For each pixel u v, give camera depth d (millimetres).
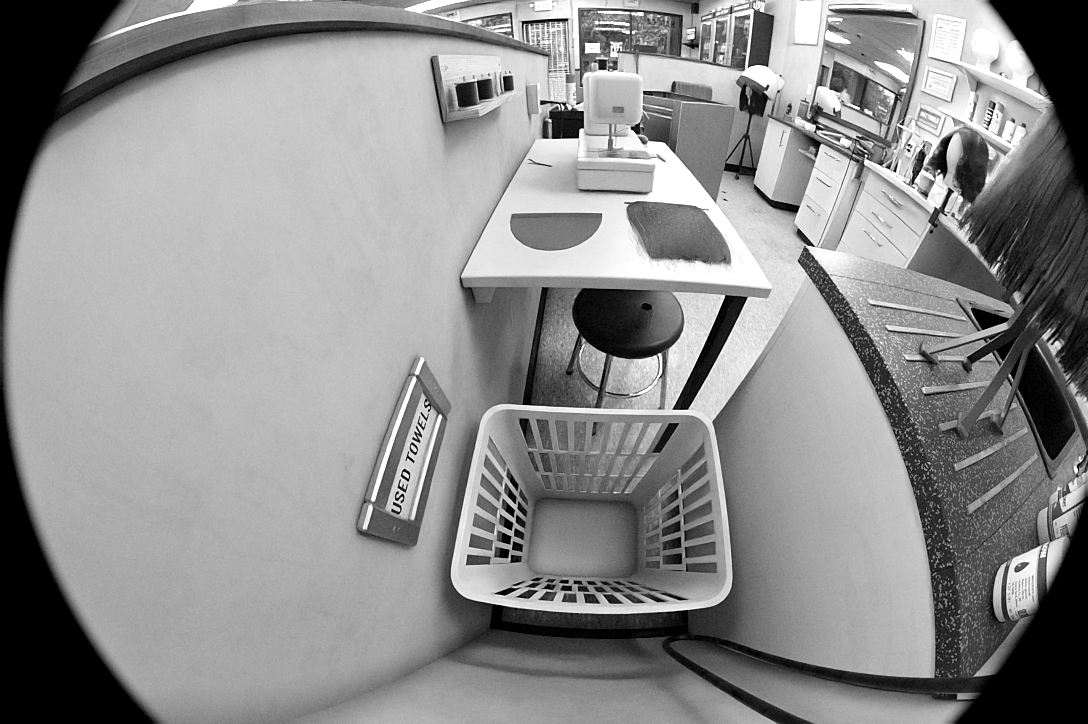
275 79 108
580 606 332
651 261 488
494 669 325
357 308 249
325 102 160
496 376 738
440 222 404
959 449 131
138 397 61
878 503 193
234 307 125
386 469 271
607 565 790
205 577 73
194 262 93
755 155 2814
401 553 296
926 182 678
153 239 65
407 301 337
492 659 372
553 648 483
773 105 2124
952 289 293
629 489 951
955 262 772
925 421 161
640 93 514
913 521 140
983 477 101
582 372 1024
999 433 114
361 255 248
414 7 3171
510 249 529
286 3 75
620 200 652
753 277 457
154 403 71
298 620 128
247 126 104
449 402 436
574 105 1338
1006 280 75
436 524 397
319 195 184
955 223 566
